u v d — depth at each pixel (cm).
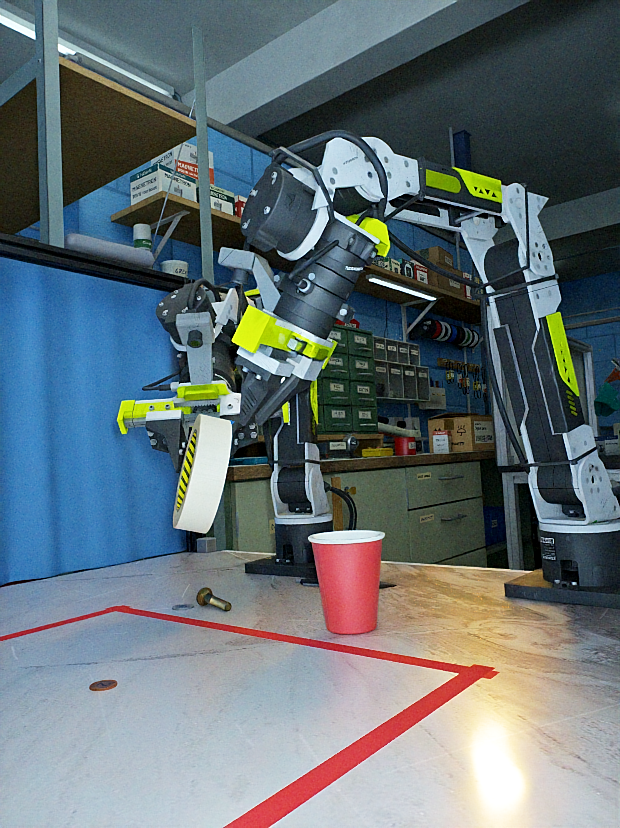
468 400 364.1
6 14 269.5
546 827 29.9
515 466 240.9
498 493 312.2
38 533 108.0
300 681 51.2
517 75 341.0
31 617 78.9
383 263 267.1
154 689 51.2
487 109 373.6
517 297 72.7
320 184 52.9
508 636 60.4
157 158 195.1
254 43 303.3
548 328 71.4
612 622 63.2
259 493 160.5
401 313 317.2
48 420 111.2
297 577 95.9
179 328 68.2
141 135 148.8
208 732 42.5
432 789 33.8
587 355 362.6
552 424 73.2
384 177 56.5
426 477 225.3
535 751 37.4
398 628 65.2
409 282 277.5
